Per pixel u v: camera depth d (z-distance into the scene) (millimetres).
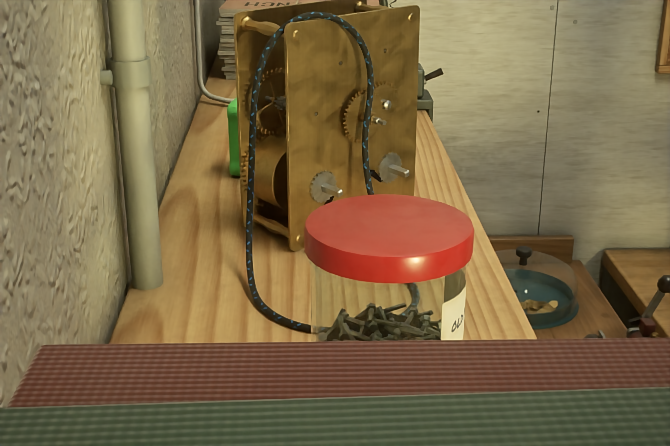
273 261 674
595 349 154
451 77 1618
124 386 143
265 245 701
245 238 713
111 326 589
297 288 633
